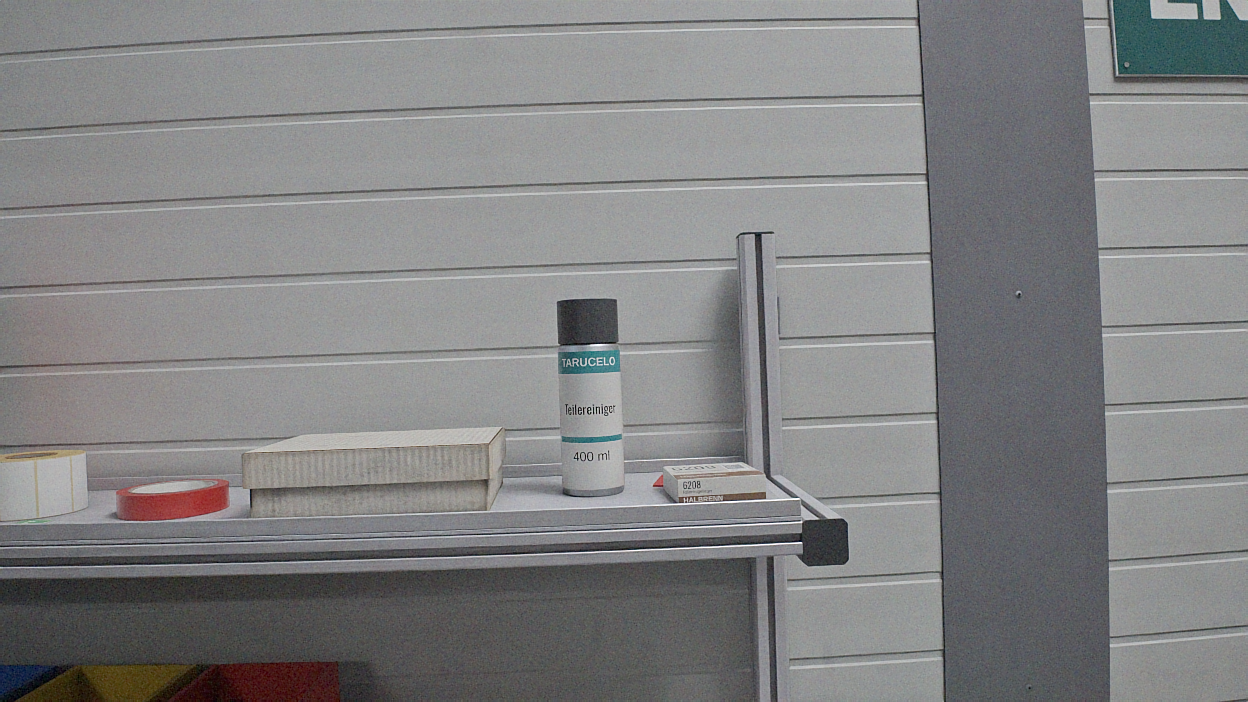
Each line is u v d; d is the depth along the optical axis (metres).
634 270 0.964
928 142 0.969
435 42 0.960
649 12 0.966
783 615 0.906
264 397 0.952
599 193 0.963
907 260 0.971
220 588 0.948
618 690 0.957
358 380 0.954
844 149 0.970
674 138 0.965
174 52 0.953
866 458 0.967
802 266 0.967
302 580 0.951
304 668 0.898
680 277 0.964
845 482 0.966
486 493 0.726
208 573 0.655
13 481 0.743
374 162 0.957
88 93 0.950
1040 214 0.971
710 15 0.968
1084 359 0.971
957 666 0.964
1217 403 0.979
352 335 0.955
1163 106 0.979
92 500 0.855
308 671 0.899
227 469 0.950
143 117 0.951
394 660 0.952
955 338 0.967
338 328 0.954
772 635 0.917
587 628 0.957
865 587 0.965
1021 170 0.971
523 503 0.771
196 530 0.655
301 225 0.954
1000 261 0.969
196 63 0.953
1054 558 0.968
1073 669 0.967
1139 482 0.975
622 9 0.965
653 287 0.963
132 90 0.951
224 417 0.950
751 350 0.908
